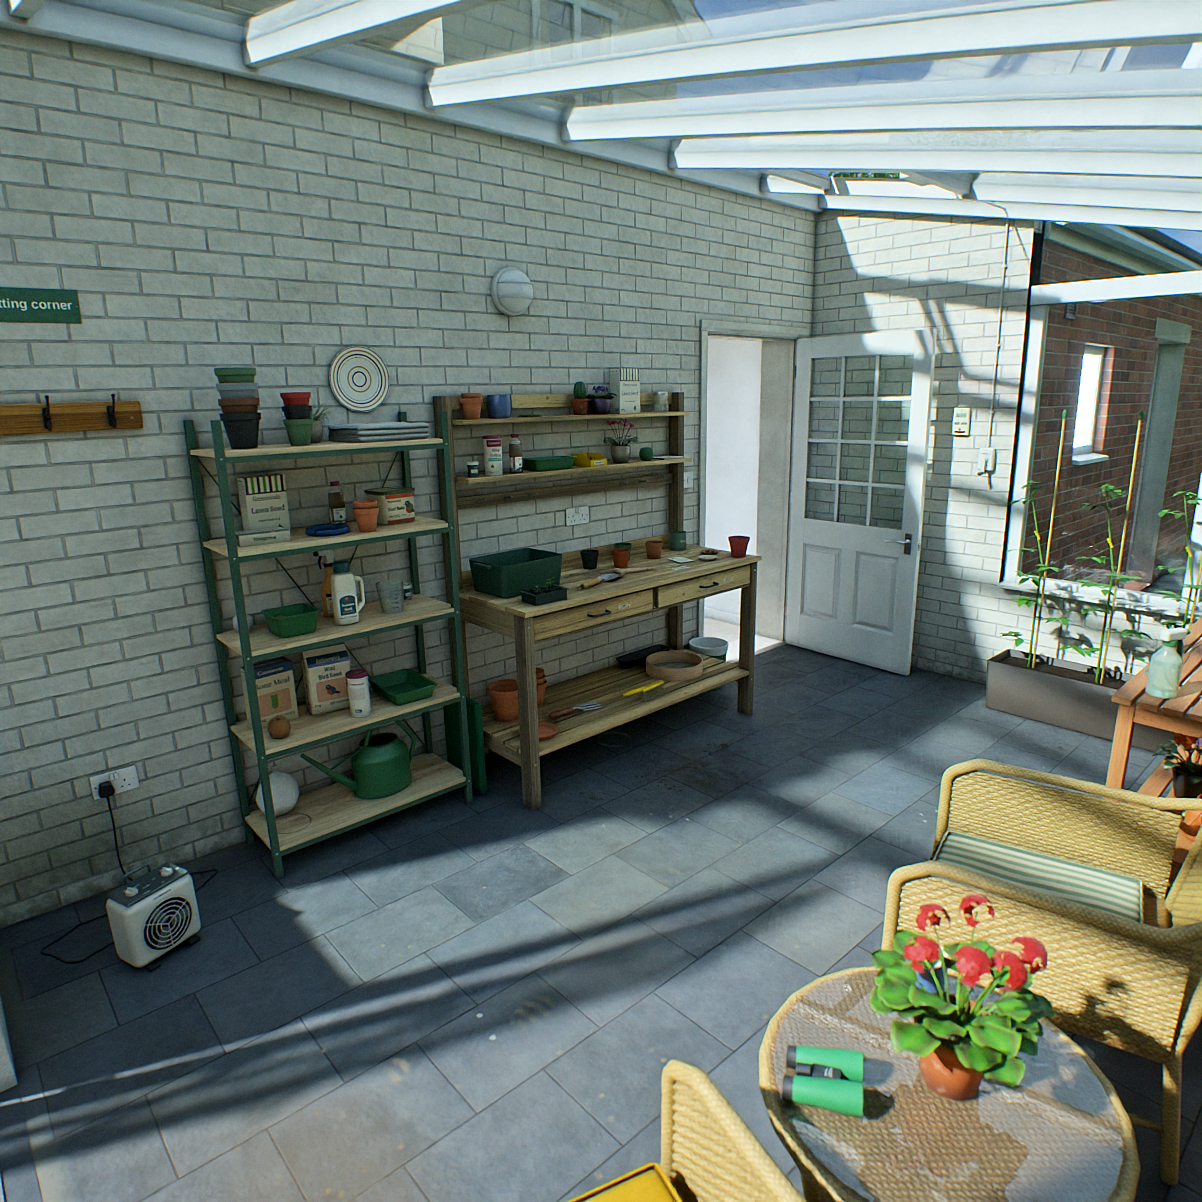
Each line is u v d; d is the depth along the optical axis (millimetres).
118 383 2484
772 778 3469
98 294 2403
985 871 2062
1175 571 7225
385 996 2223
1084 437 5186
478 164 3196
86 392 2429
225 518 2460
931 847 2903
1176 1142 1565
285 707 2915
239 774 2947
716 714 4184
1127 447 5600
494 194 3270
